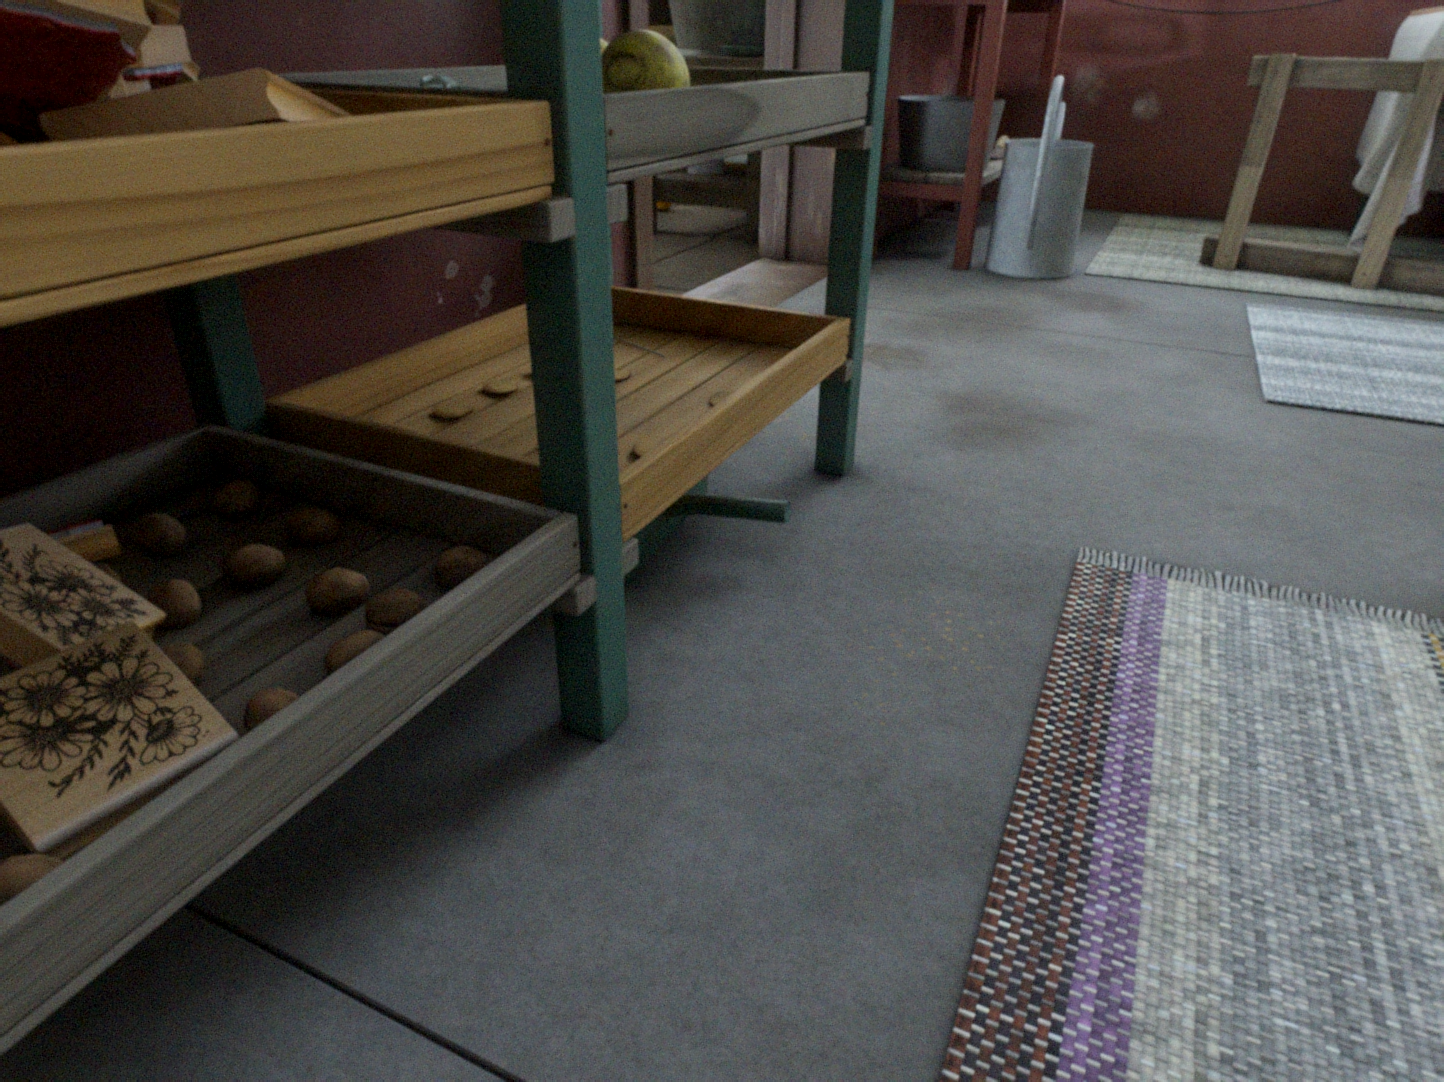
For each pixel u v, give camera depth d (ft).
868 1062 1.645
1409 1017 1.729
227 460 2.462
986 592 3.036
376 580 2.060
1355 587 3.092
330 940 1.851
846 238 3.390
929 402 4.595
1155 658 2.695
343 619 1.923
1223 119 8.955
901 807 2.188
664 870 2.015
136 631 1.577
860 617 2.897
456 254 3.477
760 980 1.784
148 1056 1.638
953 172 7.219
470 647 1.798
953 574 3.135
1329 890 1.967
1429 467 3.969
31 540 1.754
